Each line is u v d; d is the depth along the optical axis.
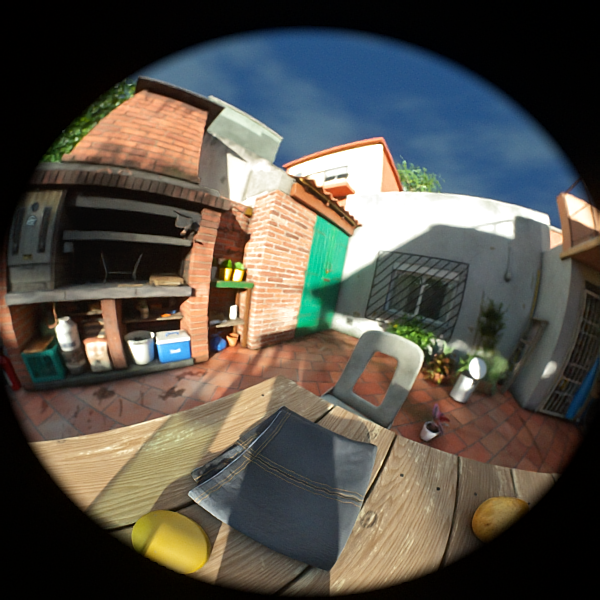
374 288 2.981
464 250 1.907
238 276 1.843
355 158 5.158
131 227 1.072
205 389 1.162
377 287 2.943
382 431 0.243
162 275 1.411
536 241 0.991
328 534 0.060
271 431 0.217
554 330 0.698
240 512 0.077
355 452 0.183
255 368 1.664
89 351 0.658
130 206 0.699
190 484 0.098
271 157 4.589
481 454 0.536
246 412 0.259
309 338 2.837
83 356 0.630
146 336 1.235
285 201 1.762
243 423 0.231
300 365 1.896
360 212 2.960
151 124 0.465
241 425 0.226
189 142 0.857
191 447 0.154
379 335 0.760
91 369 0.691
